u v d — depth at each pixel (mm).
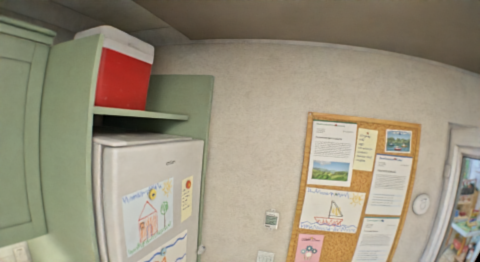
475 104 842
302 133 1143
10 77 513
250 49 1216
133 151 669
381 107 1034
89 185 591
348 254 1045
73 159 597
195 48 1299
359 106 1067
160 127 1251
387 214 997
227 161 1241
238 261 1218
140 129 1288
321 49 1118
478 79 828
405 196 973
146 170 737
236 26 1053
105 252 617
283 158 1166
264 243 1181
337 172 1081
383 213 1004
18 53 522
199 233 1189
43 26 833
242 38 1215
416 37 758
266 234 1180
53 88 636
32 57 586
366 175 1040
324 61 1115
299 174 1143
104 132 936
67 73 613
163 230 846
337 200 1076
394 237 976
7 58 484
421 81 965
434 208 920
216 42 1263
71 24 1003
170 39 1335
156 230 799
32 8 722
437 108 936
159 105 1255
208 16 958
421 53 901
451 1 415
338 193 1076
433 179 934
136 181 688
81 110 586
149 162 751
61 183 619
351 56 1077
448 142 926
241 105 1225
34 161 637
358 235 1037
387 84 1024
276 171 1174
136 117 1297
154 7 869
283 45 1170
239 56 1231
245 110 1219
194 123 1198
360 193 1044
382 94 1033
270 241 1173
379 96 1037
